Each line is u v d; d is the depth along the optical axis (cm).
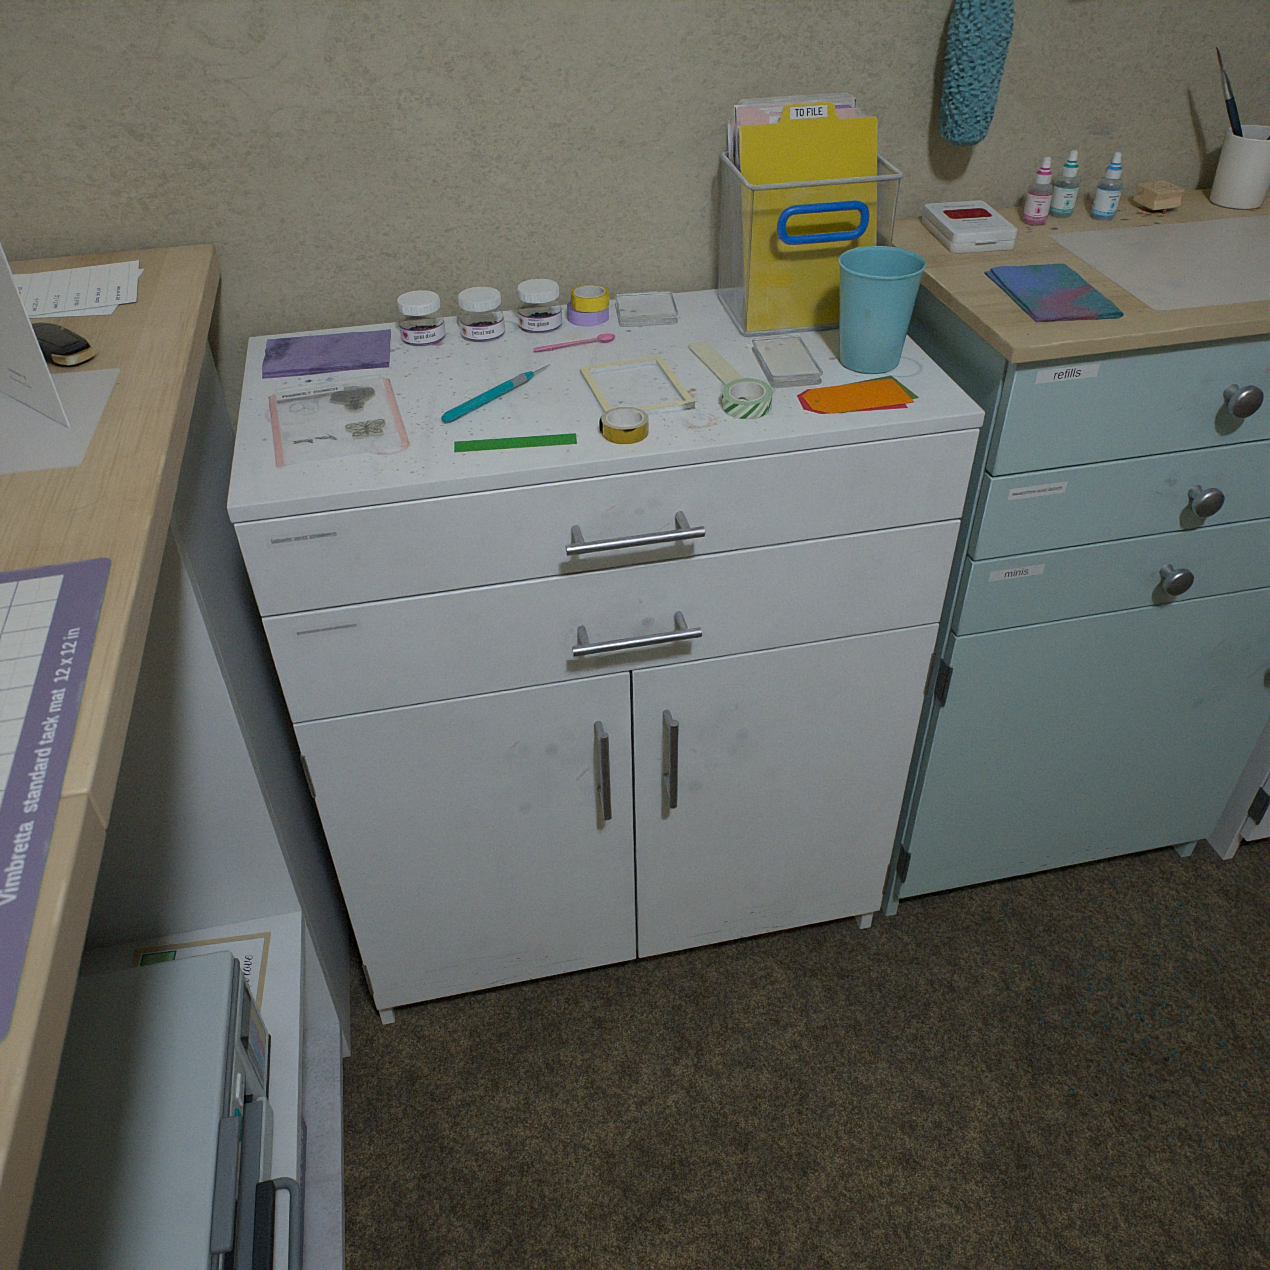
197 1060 88.1
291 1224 89.6
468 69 105.0
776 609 108.2
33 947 44.1
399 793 112.8
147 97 100.8
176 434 79.6
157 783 102.9
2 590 63.1
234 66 100.7
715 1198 122.8
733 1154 126.6
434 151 108.9
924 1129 128.5
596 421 98.8
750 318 111.5
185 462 95.1
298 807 126.2
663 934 138.2
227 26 98.7
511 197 113.2
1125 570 117.0
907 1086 132.7
